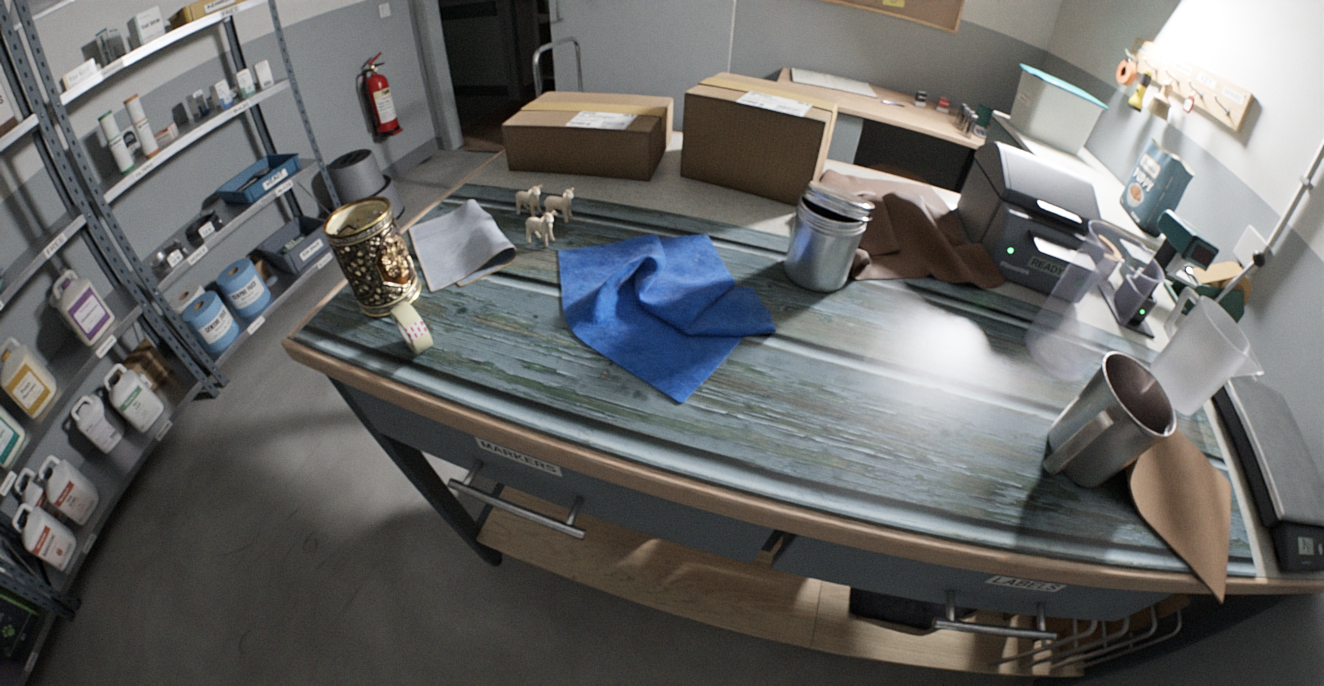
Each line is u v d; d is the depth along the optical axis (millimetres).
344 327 481
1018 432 400
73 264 893
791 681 949
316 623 958
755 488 365
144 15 680
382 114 2279
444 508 829
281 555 1072
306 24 1647
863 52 1848
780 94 648
